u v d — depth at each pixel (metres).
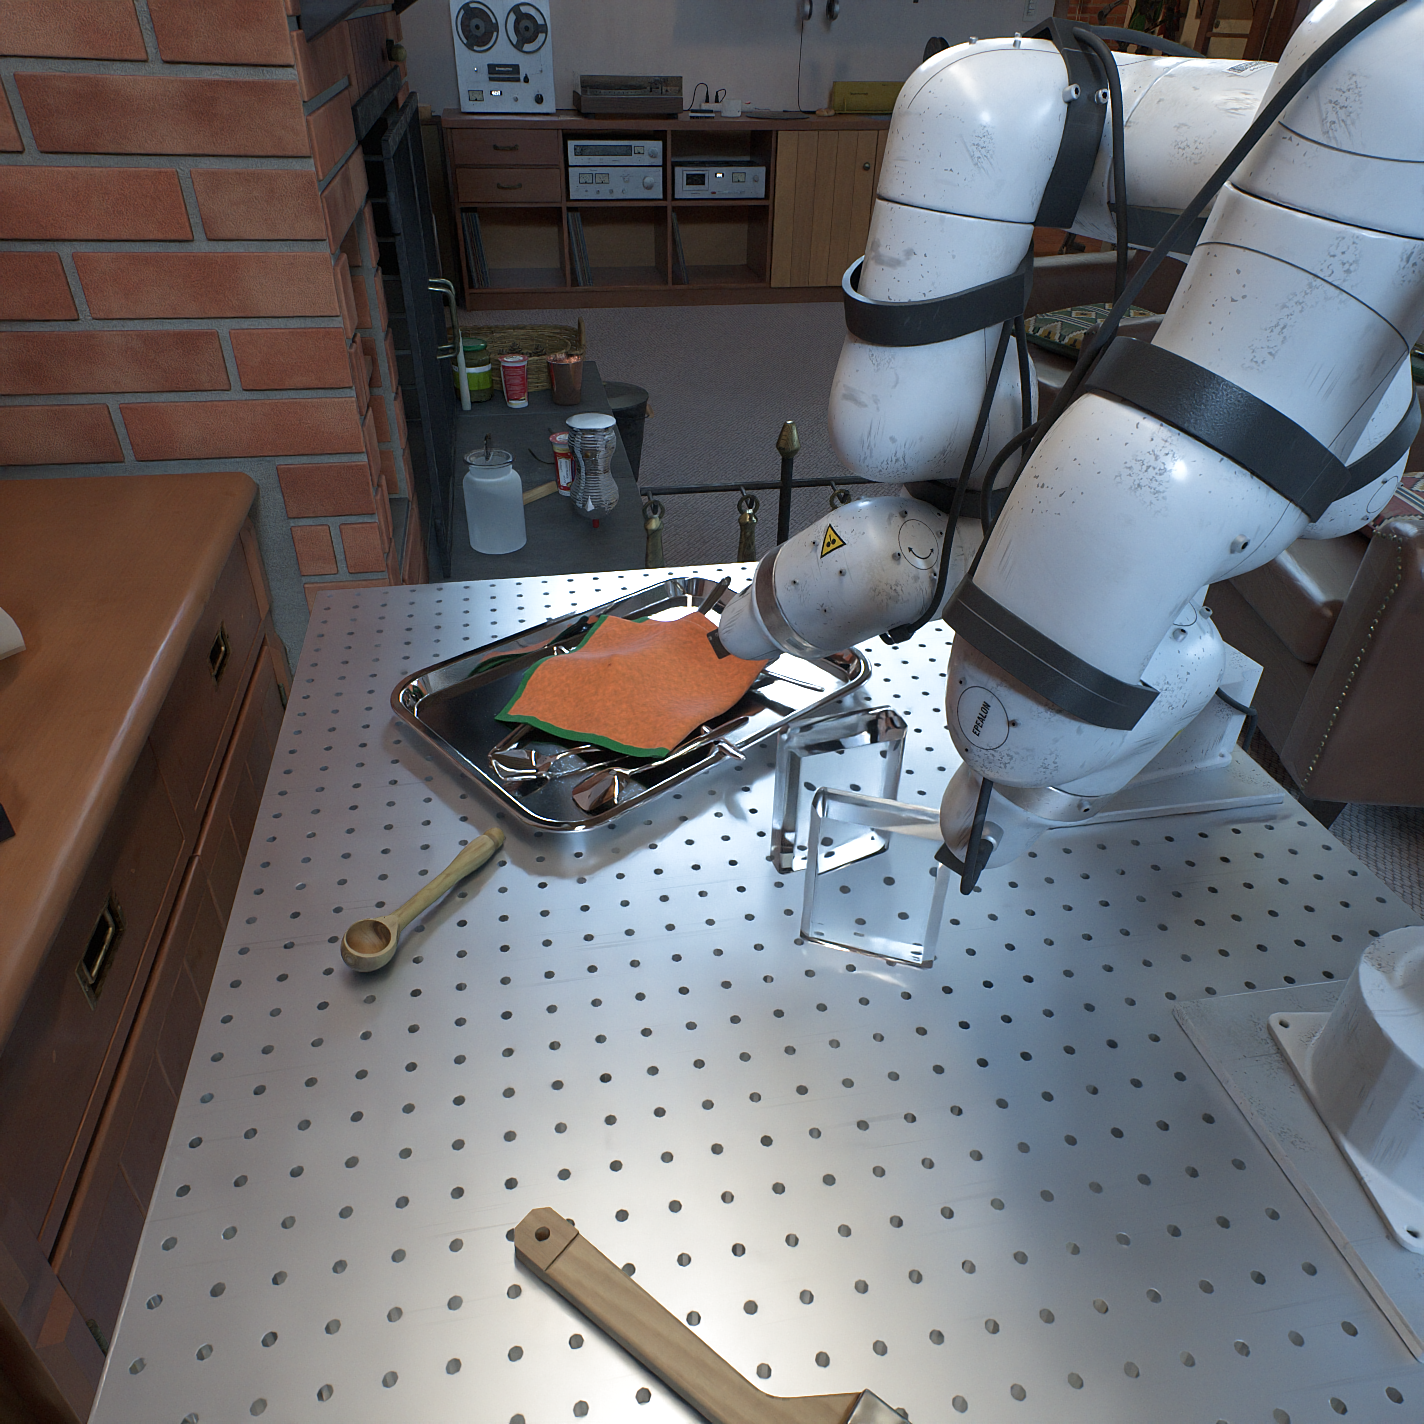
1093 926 0.653
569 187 4.772
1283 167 0.333
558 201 4.717
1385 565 1.535
